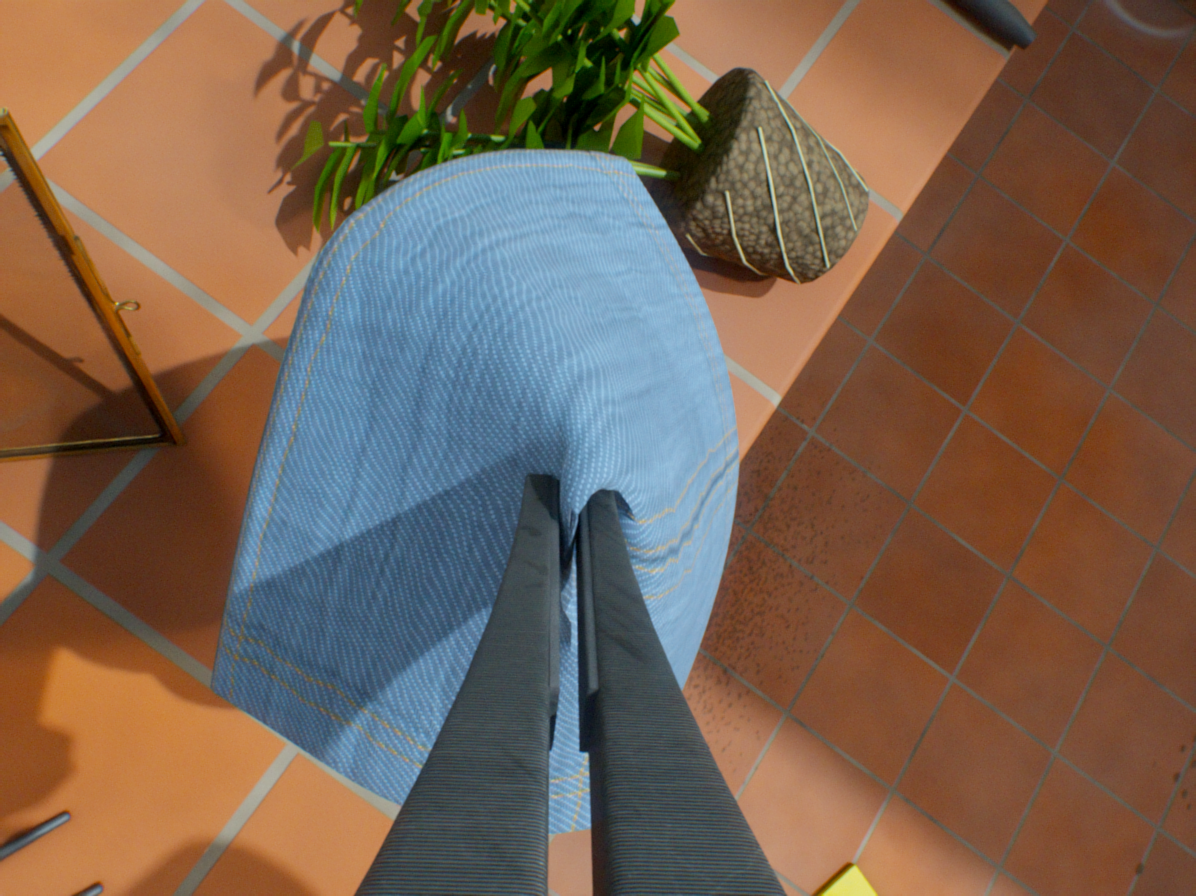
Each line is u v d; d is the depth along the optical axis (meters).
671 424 0.170
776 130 0.401
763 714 1.322
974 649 1.397
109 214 0.436
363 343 0.157
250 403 0.428
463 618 0.145
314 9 0.476
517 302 0.145
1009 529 1.450
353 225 0.170
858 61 0.526
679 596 0.165
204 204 0.444
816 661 1.351
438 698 0.149
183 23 0.462
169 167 0.445
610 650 0.097
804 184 0.413
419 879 0.072
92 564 0.402
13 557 0.397
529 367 0.132
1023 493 1.467
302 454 0.163
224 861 0.386
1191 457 1.533
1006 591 1.426
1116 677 1.426
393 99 0.387
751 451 1.405
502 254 0.158
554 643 0.098
